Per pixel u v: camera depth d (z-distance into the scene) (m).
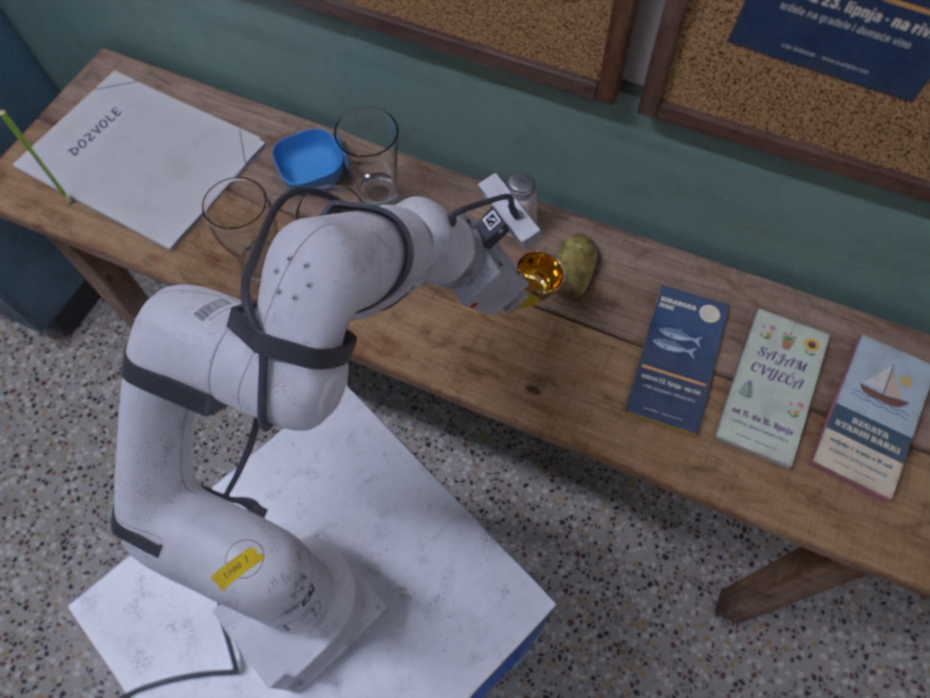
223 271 1.129
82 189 1.188
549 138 1.088
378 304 0.630
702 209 1.080
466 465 1.753
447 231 0.743
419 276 0.676
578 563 1.650
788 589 1.252
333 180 1.172
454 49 0.988
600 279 1.115
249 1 1.113
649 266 1.124
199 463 1.762
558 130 1.067
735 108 0.893
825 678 1.544
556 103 1.025
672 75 0.891
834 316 1.083
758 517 0.954
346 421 0.994
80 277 1.857
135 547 0.655
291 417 0.557
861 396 1.009
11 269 1.654
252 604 0.641
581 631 1.588
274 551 0.646
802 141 0.893
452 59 1.037
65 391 1.849
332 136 1.186
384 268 0.588
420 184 1.198
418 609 0.886
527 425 1.014
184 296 0.581
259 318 0.546
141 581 0.905
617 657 1.564
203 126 1.245
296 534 0.928
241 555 0.638
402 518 0.935
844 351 1.057
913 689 1.534
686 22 0.825
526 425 1.014
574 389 1.036
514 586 0.897
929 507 0.958
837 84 0.813
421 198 0.749
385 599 0.892
